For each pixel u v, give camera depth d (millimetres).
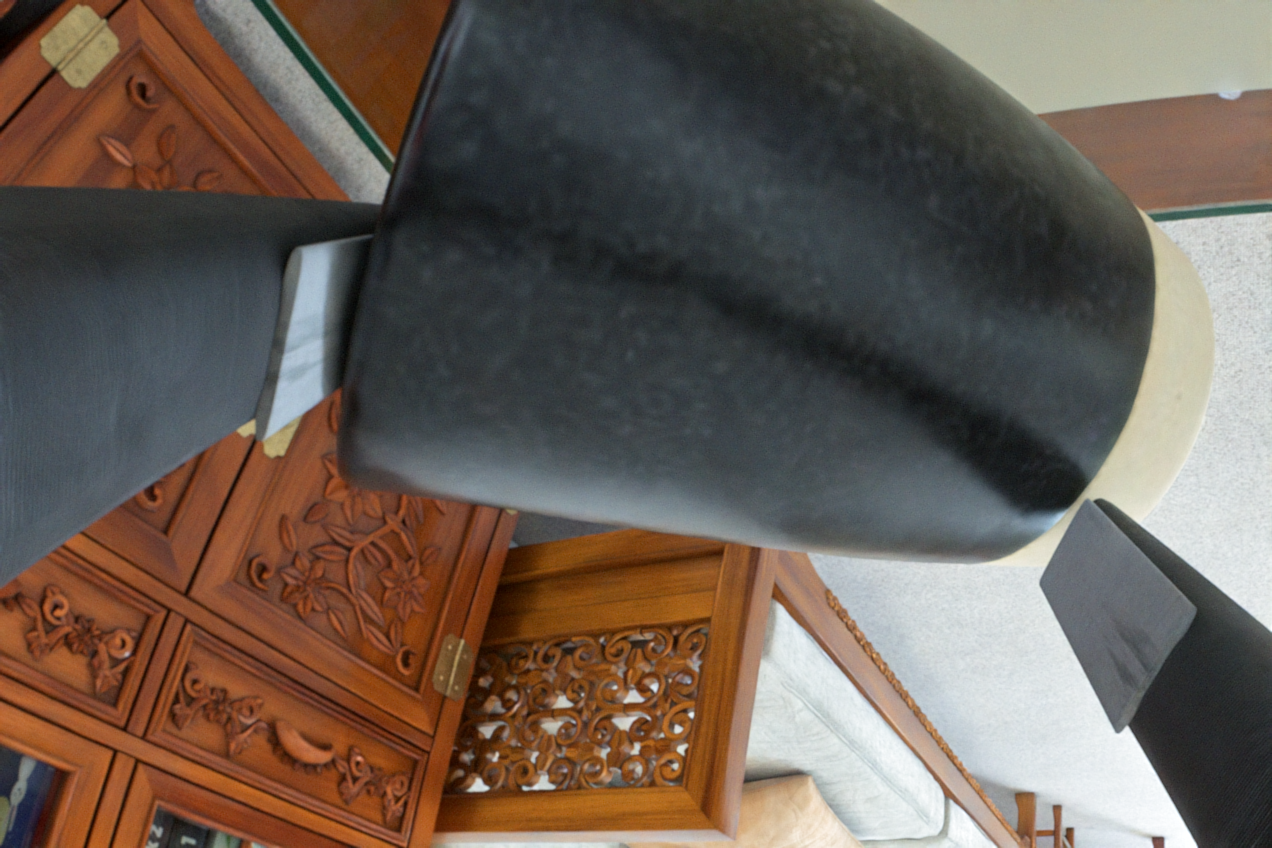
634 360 79
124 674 696
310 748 902
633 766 1225
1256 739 81
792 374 88
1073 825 3634
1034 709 2595
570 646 1338
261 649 857
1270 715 81
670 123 70
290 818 884
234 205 53
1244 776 80
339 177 970
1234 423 1505
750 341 83
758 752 1639
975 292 95
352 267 64
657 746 1218
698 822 1143
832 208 82
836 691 1570
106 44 597
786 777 1740
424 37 165
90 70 588
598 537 1373
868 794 1852
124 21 611
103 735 666
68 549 636
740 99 73
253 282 51
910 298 90
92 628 659
